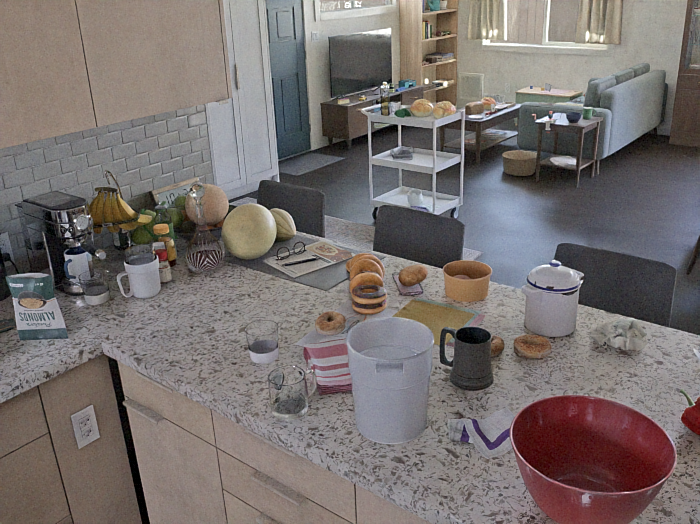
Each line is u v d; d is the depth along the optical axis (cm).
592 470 134.8
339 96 762.7
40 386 185.3
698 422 142.5
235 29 567.8
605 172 647.6
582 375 169.0
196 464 187.7
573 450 136.3
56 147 237.4
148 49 221.0
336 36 732.8
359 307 202.0
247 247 236.5
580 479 134.3
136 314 209.1
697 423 142.8
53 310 192.0
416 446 146.6
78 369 193.6
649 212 541.6
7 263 232.0
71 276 220.1
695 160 674.9
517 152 666.7
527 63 850.0
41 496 192.8
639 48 762.7
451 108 505.0
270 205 305.7
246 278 230.7
